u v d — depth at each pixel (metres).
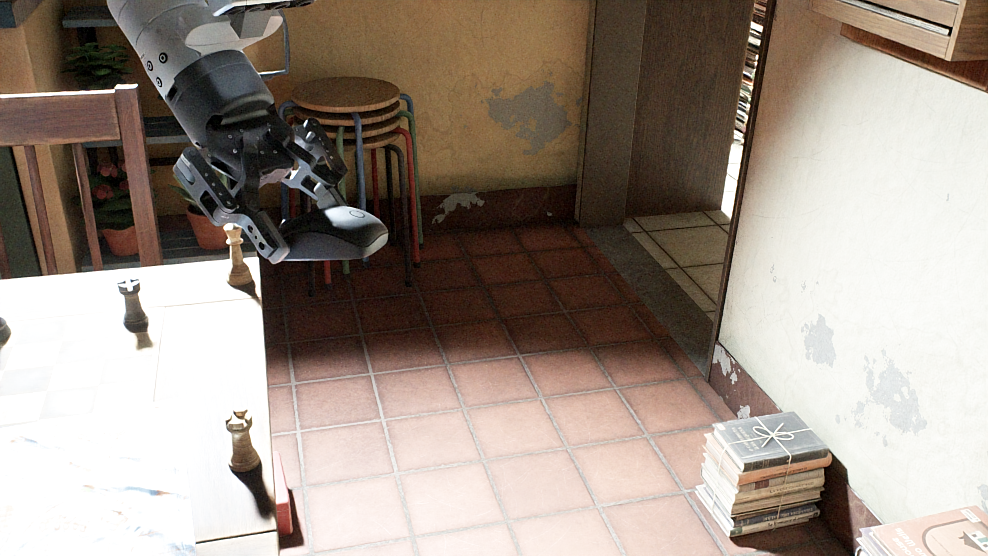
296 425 2.104
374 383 2.265
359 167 2.455
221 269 1.202
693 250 3.003
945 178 1.439
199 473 0.838
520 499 1.899
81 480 0.824
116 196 2.211
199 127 0.694
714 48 3.002
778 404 1.995
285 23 0.758
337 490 1.909
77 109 1.289
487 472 1.974
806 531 1.837
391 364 2.344
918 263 1.518
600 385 2.284
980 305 1.393
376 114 2.481
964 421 1.450
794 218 1.863
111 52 2.327
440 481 1.943
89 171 2.601
